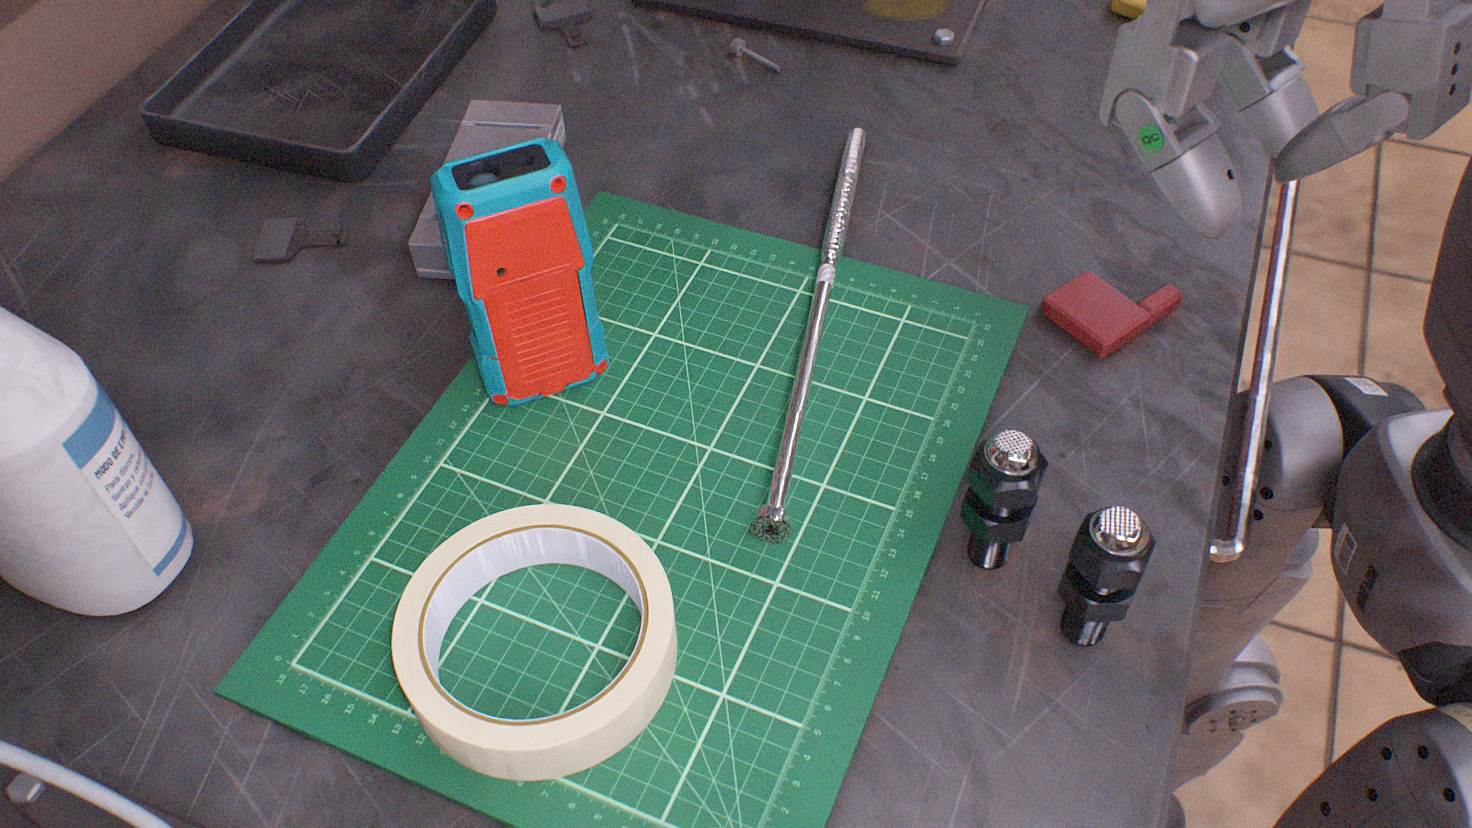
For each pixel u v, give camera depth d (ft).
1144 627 1.458
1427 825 2.028
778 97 2.167
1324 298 5.903
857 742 1.367
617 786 1.340
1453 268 1.865
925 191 1.988
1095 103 2.125
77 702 1.440
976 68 2.204
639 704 1.335
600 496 1.596
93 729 1.417
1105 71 2.185
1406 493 2.109
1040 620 1.469
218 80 2.234
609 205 1.973
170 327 1.841
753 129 2.109
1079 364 1.734
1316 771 4.379
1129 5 2.270
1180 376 1.713
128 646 1.487
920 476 1.600
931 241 1.910
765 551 1.532
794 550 1.532
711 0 2.330
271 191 2.043
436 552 1.452
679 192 2.007
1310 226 6.237
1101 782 1.337
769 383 1.714
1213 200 1.334
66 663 1.474
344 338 1.814
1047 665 1.430
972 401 1.681
